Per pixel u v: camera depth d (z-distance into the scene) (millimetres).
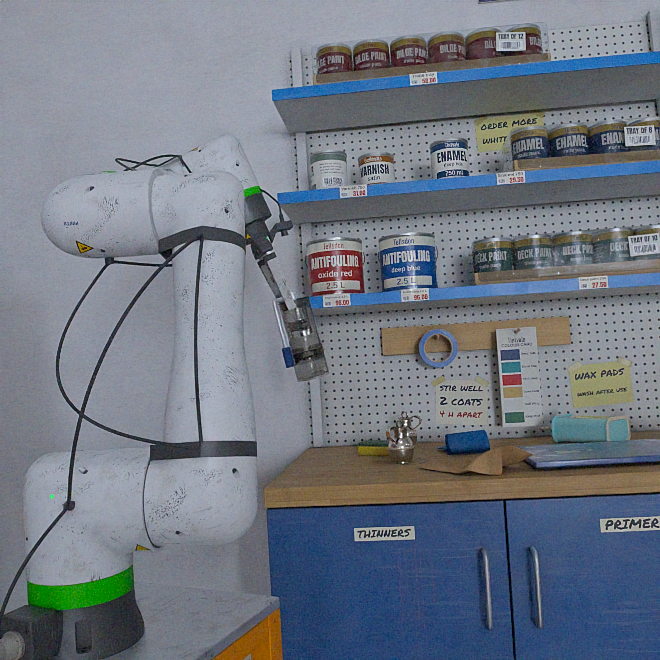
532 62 1645
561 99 1793
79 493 793
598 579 1224
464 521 1257
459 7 1935
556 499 1240
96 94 2053
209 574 1934
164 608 949
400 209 1817
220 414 816
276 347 1945
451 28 1934
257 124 1987
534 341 1792
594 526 1229
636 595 1214
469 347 1856
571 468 1308
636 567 1217
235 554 1928
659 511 1217
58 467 818
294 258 1953
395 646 1260
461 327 1861
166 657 782
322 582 1282
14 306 2048
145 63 2039
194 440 803
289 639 1284
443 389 1878
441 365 1805
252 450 841
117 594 819
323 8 1982
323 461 1616
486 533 1251
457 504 1260
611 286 1570
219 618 899
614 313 1835
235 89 2001
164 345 1985
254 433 856
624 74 1646
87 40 2066
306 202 1677
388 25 1957
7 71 2093
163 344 1985
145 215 883
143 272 2004
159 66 2033
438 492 1260
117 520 786
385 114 1835
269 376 1943
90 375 2007
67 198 890
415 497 1264
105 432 1992
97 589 799
